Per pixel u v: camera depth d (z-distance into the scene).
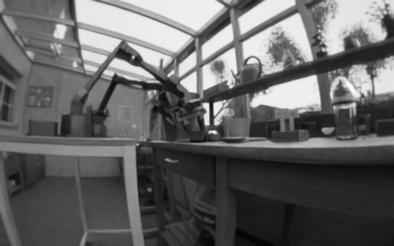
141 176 3.691
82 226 1.194
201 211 1.054
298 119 0.777
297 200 0.287
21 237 0.624
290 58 0.727
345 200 0.200
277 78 0.789
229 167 0.480
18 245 0.197
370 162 0.151
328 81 0.702
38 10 2.009
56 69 2.858
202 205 1.063
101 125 0.921
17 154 1.620
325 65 0.570
